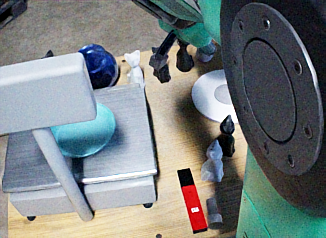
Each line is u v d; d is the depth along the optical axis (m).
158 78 0.999
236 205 0.744
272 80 0.115
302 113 0.102
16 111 0.461
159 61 0.512
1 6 2.718
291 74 0.102
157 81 1.003
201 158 0.829
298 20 0.093
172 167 0.819
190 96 0.957
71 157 0.727
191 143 0.859
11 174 0.707
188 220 0.731
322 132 0.096
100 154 0.727
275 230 0.175
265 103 0.125
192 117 0.910
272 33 0.106
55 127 0.766
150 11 0.384
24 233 0.728
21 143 0.759
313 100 0.095
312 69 0.092
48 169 0.711
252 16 0.116
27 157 0.733
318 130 0.096
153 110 0.935
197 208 0.735
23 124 0.482
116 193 0.705
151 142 0.739
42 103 0.457
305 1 0.086
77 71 0.428
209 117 0.884
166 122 0.906
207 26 0.201
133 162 0.709
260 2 0.110
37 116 0.474
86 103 0.469
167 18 0.380
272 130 0.126
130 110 0.799
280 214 0.164
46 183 0.689
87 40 2.544
